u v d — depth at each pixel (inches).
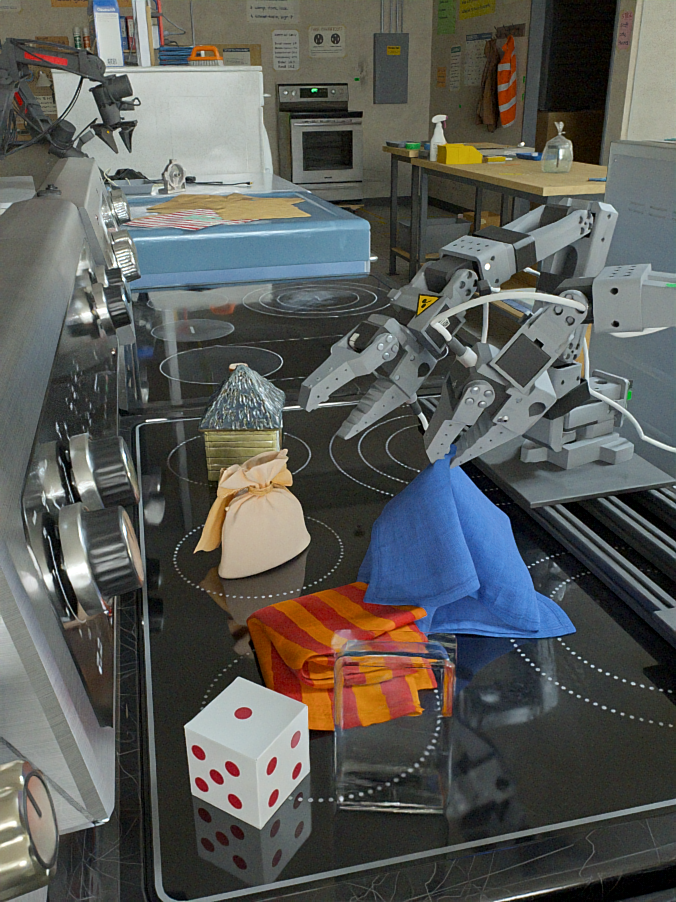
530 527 30.87
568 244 29.96
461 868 17.43
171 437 39.25
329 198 342.18
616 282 19.94
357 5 346.80
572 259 30.65
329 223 81.38
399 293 27.32
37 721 12.63
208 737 18.31
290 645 22.78
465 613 25.46
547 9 366.45
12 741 12.67
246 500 27.74
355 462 36.38
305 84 344.36
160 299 64.83
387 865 17.59
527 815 18.74
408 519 25.64
